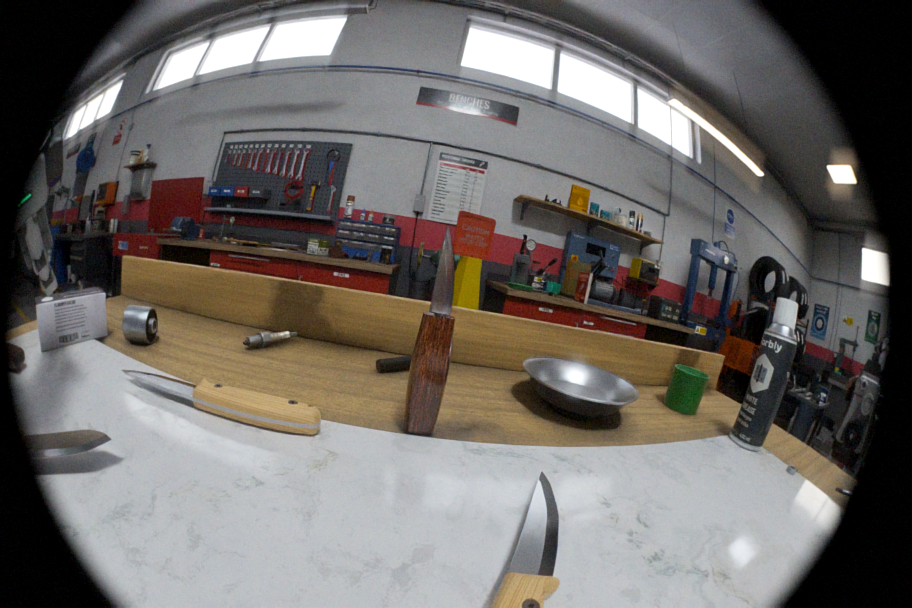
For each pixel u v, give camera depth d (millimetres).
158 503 90
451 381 384
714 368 511
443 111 2339
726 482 185
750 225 2766
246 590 73
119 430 118
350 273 1902
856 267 1618
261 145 2219
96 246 1804
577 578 114
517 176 2499
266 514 124
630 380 490
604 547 136
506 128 2406
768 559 69
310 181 2300
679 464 228
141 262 379
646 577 104
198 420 177
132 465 101
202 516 102
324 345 420
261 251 1785
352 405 276
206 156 2189
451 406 316
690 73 2051
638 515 162
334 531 130
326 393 287
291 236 2449
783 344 218
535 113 2389
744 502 147
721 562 93
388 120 2321
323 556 111
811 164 1679
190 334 329
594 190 2565
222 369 271
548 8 2009
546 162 2489
